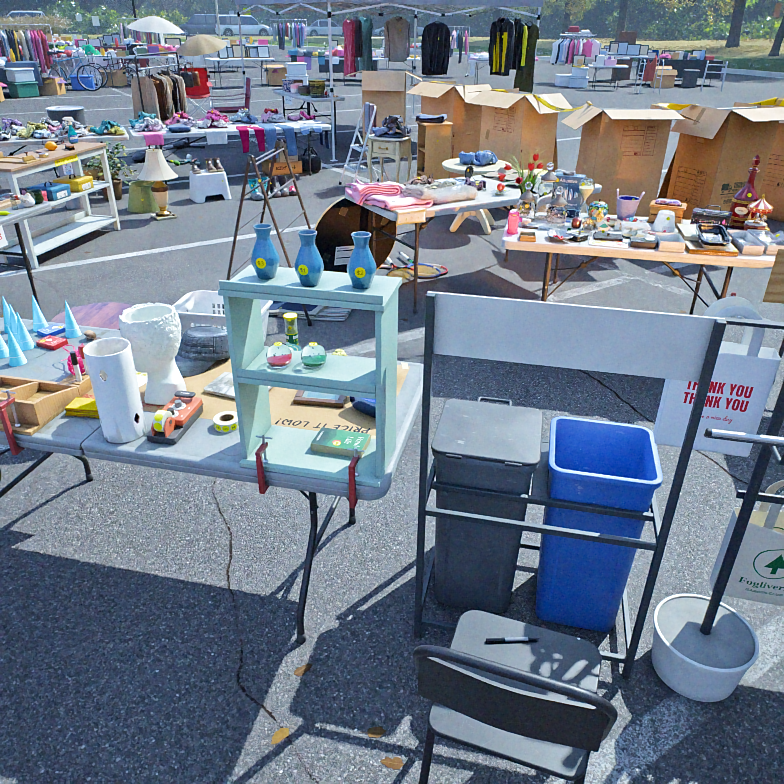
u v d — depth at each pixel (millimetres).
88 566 2547
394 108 9626
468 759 1898
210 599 2409
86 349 1871
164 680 2114
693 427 1677
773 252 3593
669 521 1824
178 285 5206
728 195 6148
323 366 1797
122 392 1887
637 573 2542
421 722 1996
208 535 2705
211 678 2122
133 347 2025
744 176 6116
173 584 2471
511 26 10098
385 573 2529
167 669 2149
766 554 1944
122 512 2825
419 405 2216
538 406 3631
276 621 2324
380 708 2035
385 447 1802
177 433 1963
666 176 6535
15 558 2581
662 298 5058
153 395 2137
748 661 1993
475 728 1489
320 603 2397
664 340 1611
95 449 1949
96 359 1820
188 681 2111
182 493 2941
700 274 4282
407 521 2792
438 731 1483
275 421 2070
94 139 7648
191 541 2673
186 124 8371
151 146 10701
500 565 2248
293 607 2380
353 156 10096
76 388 2162
